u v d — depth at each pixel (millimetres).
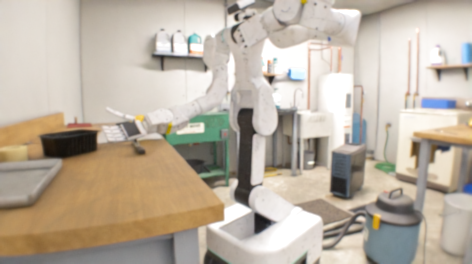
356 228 1875
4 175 560
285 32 1016
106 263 452
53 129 1484
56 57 1689
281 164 3892
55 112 1638
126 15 2783
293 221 1379
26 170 613
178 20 3038
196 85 3211
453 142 1404
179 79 3113
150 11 2890
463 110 2649
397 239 1331
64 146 757
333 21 714
